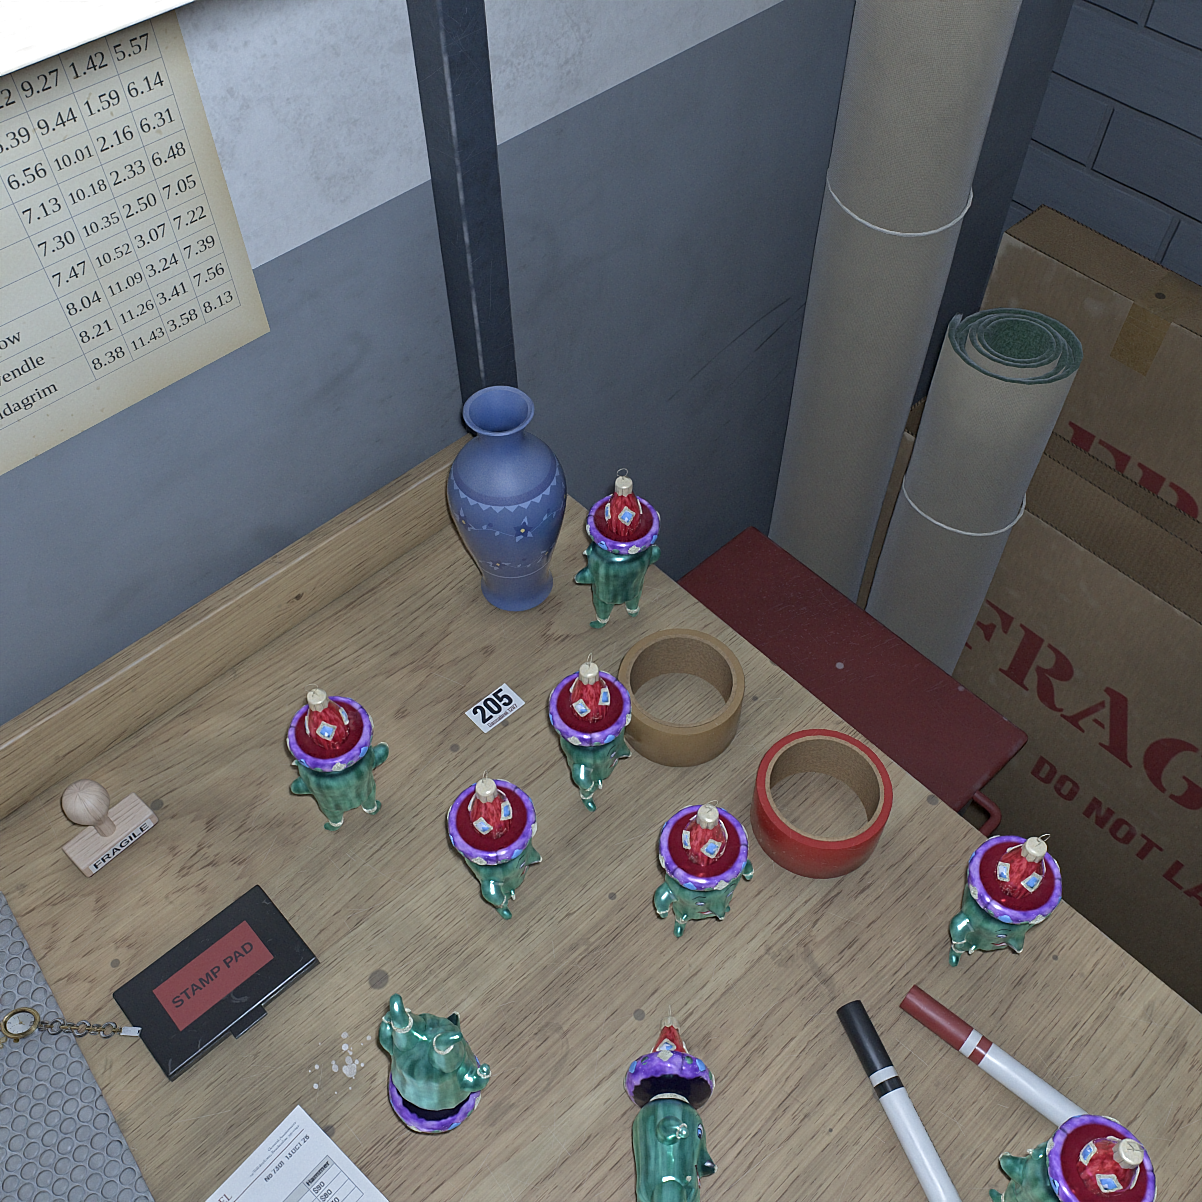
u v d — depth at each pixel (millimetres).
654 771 878
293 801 864
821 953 795
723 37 938
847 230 1086
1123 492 1444
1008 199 1500
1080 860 1583
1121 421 1426
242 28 656
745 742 892
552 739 894
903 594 1334
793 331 1313
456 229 817
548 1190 709
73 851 822
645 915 811
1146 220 1386
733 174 1058
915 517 1246
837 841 792
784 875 828
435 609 968
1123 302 1332
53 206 639
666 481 1317
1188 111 1279
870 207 1053
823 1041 760
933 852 838
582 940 801
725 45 946
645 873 830
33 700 850
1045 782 1545
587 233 967
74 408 725
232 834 849
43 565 783
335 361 856
